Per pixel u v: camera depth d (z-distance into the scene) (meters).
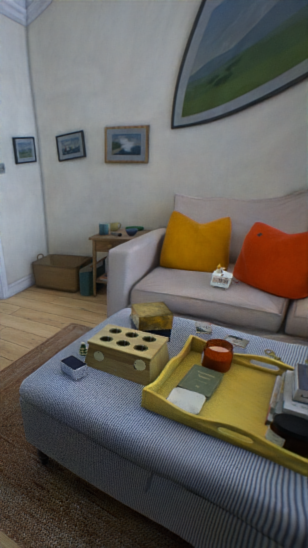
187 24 2.030
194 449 0.782
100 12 2.273
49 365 1.213
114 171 2.710
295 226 1.803
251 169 2.029
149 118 2.303
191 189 2.345
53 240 3.477
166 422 0.884
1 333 2.546
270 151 1.958
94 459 1.007
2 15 2.443
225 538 0.743
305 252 1.485
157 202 2.581
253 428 0.788
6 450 1.470
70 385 1.088
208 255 1.966
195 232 1.998
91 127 2.657
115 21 2.229
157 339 1.083
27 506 1.201
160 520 0.894
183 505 0.797
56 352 2.164
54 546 1.039
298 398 0.772
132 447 0.865
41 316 2.736
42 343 2.298
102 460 0.980
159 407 0.903
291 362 1.014
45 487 1.271
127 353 1.040
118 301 2.128
